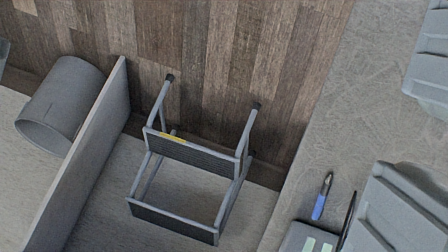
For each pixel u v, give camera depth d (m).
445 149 0.615
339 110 0.630
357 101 0.606
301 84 2.297
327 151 0.706
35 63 2.949
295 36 2.082
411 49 0.515
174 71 2.548
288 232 0.888
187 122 2.873
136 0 2.240
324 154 0.714
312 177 0.771
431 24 0.080
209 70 2.447
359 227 0.083
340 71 0.577
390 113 0.601
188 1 2.137
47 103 2.623
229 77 2.436
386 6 0.485
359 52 0.544
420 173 0.077
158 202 2.819
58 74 2.706
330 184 0.752
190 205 2.820
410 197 0.073
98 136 2.632
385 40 0.518
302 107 2.421
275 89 2.387
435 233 0.063
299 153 0.733
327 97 0.619
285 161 2.837
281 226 0.939
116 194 2.825
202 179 2.877
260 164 2.916
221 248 2.741
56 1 2.434
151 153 2.649
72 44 2.670
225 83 2.483
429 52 0.080
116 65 2.571
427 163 0.649
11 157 2.875
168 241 2.743
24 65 3.011
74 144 2.411
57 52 2.778
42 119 2.579
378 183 0.081
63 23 2.553
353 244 0.083
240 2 2.041
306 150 0.722
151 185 2.852
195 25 2.237
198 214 2.804
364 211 0.084
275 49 2.181
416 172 0.078
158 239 2.745
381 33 0.513
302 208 0.858
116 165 2.885
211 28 2.217
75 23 2.519
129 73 2.697
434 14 0.080
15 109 2.982
